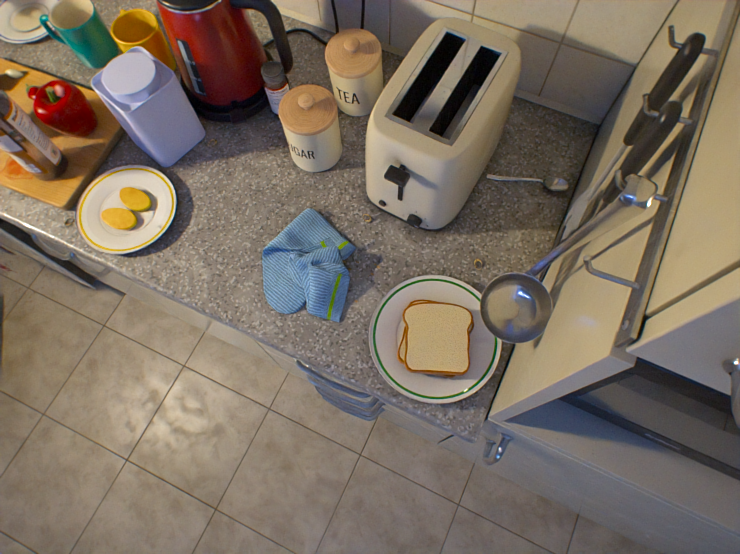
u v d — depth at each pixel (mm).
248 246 842
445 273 816
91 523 1536
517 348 734
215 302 809
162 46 917
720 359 273
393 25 929
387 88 712
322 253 792
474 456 1267
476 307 779
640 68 743
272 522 1522
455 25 748
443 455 1576
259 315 799
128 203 858
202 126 929
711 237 263
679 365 301
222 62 826
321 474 1565
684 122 368
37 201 882
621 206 355
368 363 768
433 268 819
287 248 817
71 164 886
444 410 741
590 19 754
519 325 626
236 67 846
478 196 863
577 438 702
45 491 1571
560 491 1105
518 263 818
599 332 380
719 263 242
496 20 825
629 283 325
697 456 650
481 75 780
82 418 1645
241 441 1606
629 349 313
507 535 1493
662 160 416
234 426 1623
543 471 951
